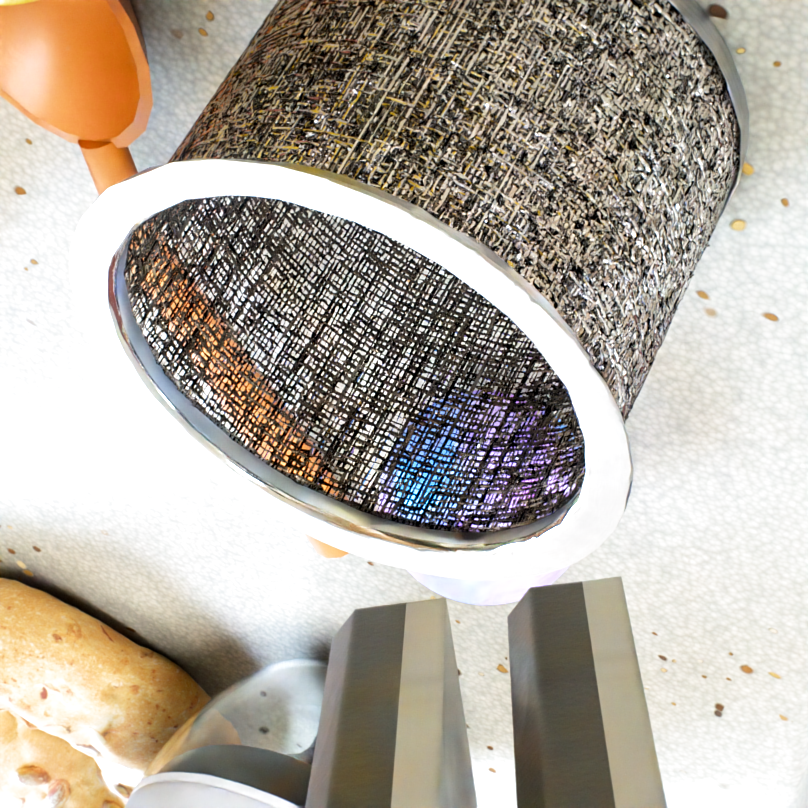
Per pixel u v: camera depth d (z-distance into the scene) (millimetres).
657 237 273
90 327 289
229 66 332
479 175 255
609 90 269
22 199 384
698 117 281
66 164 370
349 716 145
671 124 275
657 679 420
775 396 339
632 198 267
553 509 287
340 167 251
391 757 138
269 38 279
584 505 272
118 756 492
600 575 400
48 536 483
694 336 335
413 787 133
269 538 441
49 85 339
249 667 491
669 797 455
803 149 295
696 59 281
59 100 339
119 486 451
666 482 368
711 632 399
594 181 263
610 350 263
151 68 340
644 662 417
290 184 247
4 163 377
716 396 345
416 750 138
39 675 482
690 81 280
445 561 297
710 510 369
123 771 505
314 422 311
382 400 315
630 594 401
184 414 298
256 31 293
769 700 409
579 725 139
